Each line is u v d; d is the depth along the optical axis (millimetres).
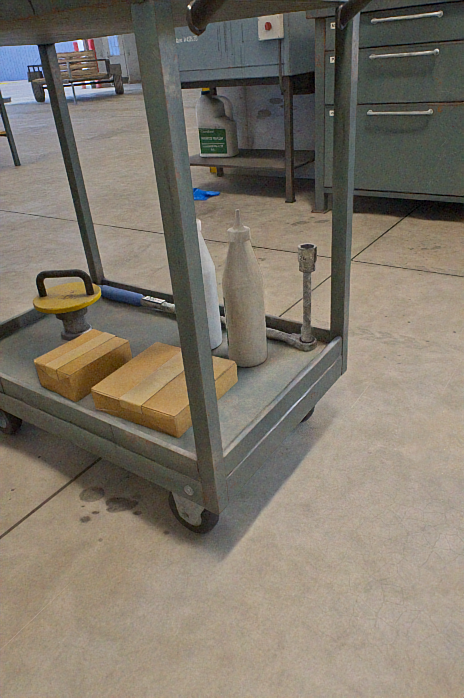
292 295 1798
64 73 12365
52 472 1105
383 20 2079
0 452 1177
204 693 698
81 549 923
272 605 801
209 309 1054
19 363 1116
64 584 863
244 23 2547
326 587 820
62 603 832
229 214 2766
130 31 969
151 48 487
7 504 1033
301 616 782
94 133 6562
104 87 19565
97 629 789
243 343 999
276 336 1101
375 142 2348
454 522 910
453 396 1226
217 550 898
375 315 1618
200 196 3149
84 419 896
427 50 2073
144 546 917
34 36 867
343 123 853
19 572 890
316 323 1603
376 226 2391
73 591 850
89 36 1011
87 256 1396
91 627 793
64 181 3935
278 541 904
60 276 1138
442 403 1206
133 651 756
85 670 737
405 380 1299
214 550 898
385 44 2148
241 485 829
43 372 996
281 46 2496
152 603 820
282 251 2196
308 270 978
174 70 506
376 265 1977
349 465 1053
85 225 1346
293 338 1078
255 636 761
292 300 1762
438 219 2410
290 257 2126
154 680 718
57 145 5818
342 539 897
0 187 3927
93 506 1010
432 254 2031
